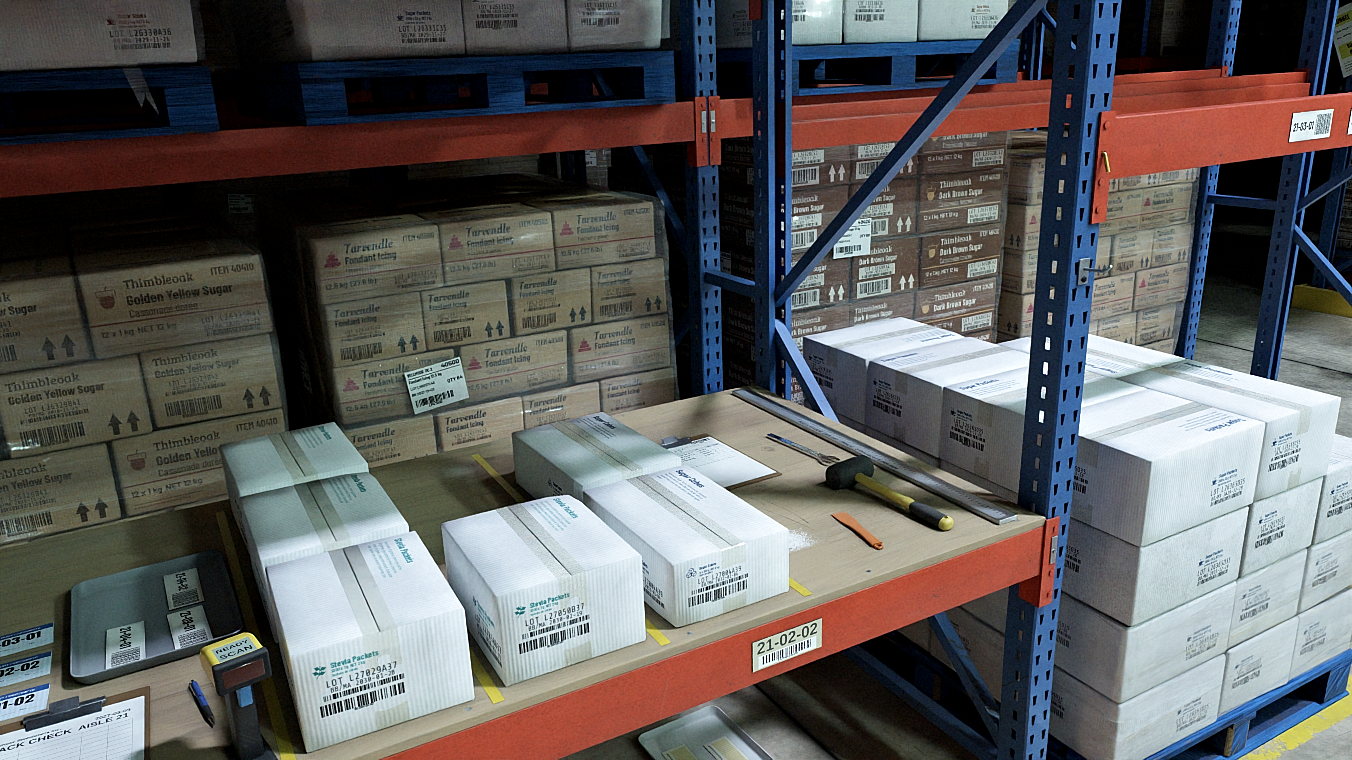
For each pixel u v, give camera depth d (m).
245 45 3.100
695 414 2.664
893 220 3.334
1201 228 4.236
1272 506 2.313
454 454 2.453
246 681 1.296
